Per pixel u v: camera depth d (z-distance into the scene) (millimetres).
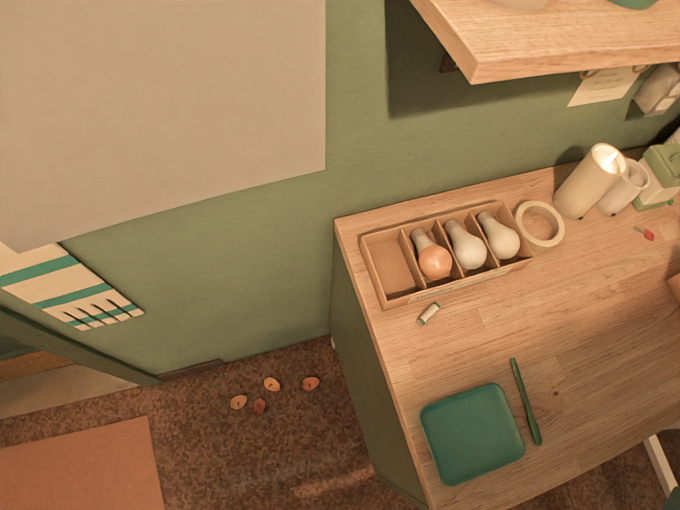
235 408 1449
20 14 196
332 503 1321
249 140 362
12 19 196
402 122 565
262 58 286
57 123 274
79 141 298
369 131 564
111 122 293
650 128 781
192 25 244
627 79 595
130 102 283
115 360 1111
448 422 607
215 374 1502
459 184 781
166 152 342
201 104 308
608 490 1308
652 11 297
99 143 307
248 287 937
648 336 662
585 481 1326
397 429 690
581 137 740
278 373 1505
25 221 355
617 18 288
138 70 261
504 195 782
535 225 755
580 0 296
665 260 726
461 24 272
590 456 582
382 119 548
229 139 353
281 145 381
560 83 569
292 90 323
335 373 1506
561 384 631
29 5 193
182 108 305
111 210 387
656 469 1162
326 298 1172
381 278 706
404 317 681
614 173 642
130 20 226
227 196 605
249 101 320
